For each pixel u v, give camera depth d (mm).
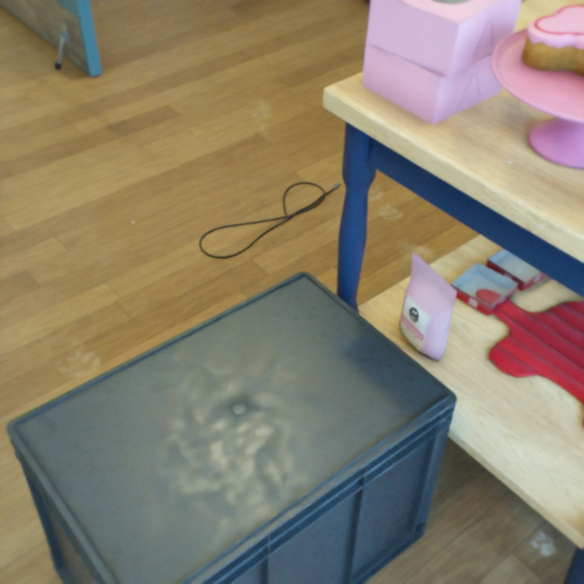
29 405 1796
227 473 1176
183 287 2088
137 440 1217
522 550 1563
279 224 2286
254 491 1155
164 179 2445
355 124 1240
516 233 1132
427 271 1488
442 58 1128
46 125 2648
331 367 1332
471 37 1124
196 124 2680
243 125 2683
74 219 2290
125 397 1278
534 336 1609
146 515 1125
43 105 2738
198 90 2845
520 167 1108
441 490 1652
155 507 1134
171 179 2446
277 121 2706
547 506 1336
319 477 1174
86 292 2068
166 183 2430
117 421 1243
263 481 1167
